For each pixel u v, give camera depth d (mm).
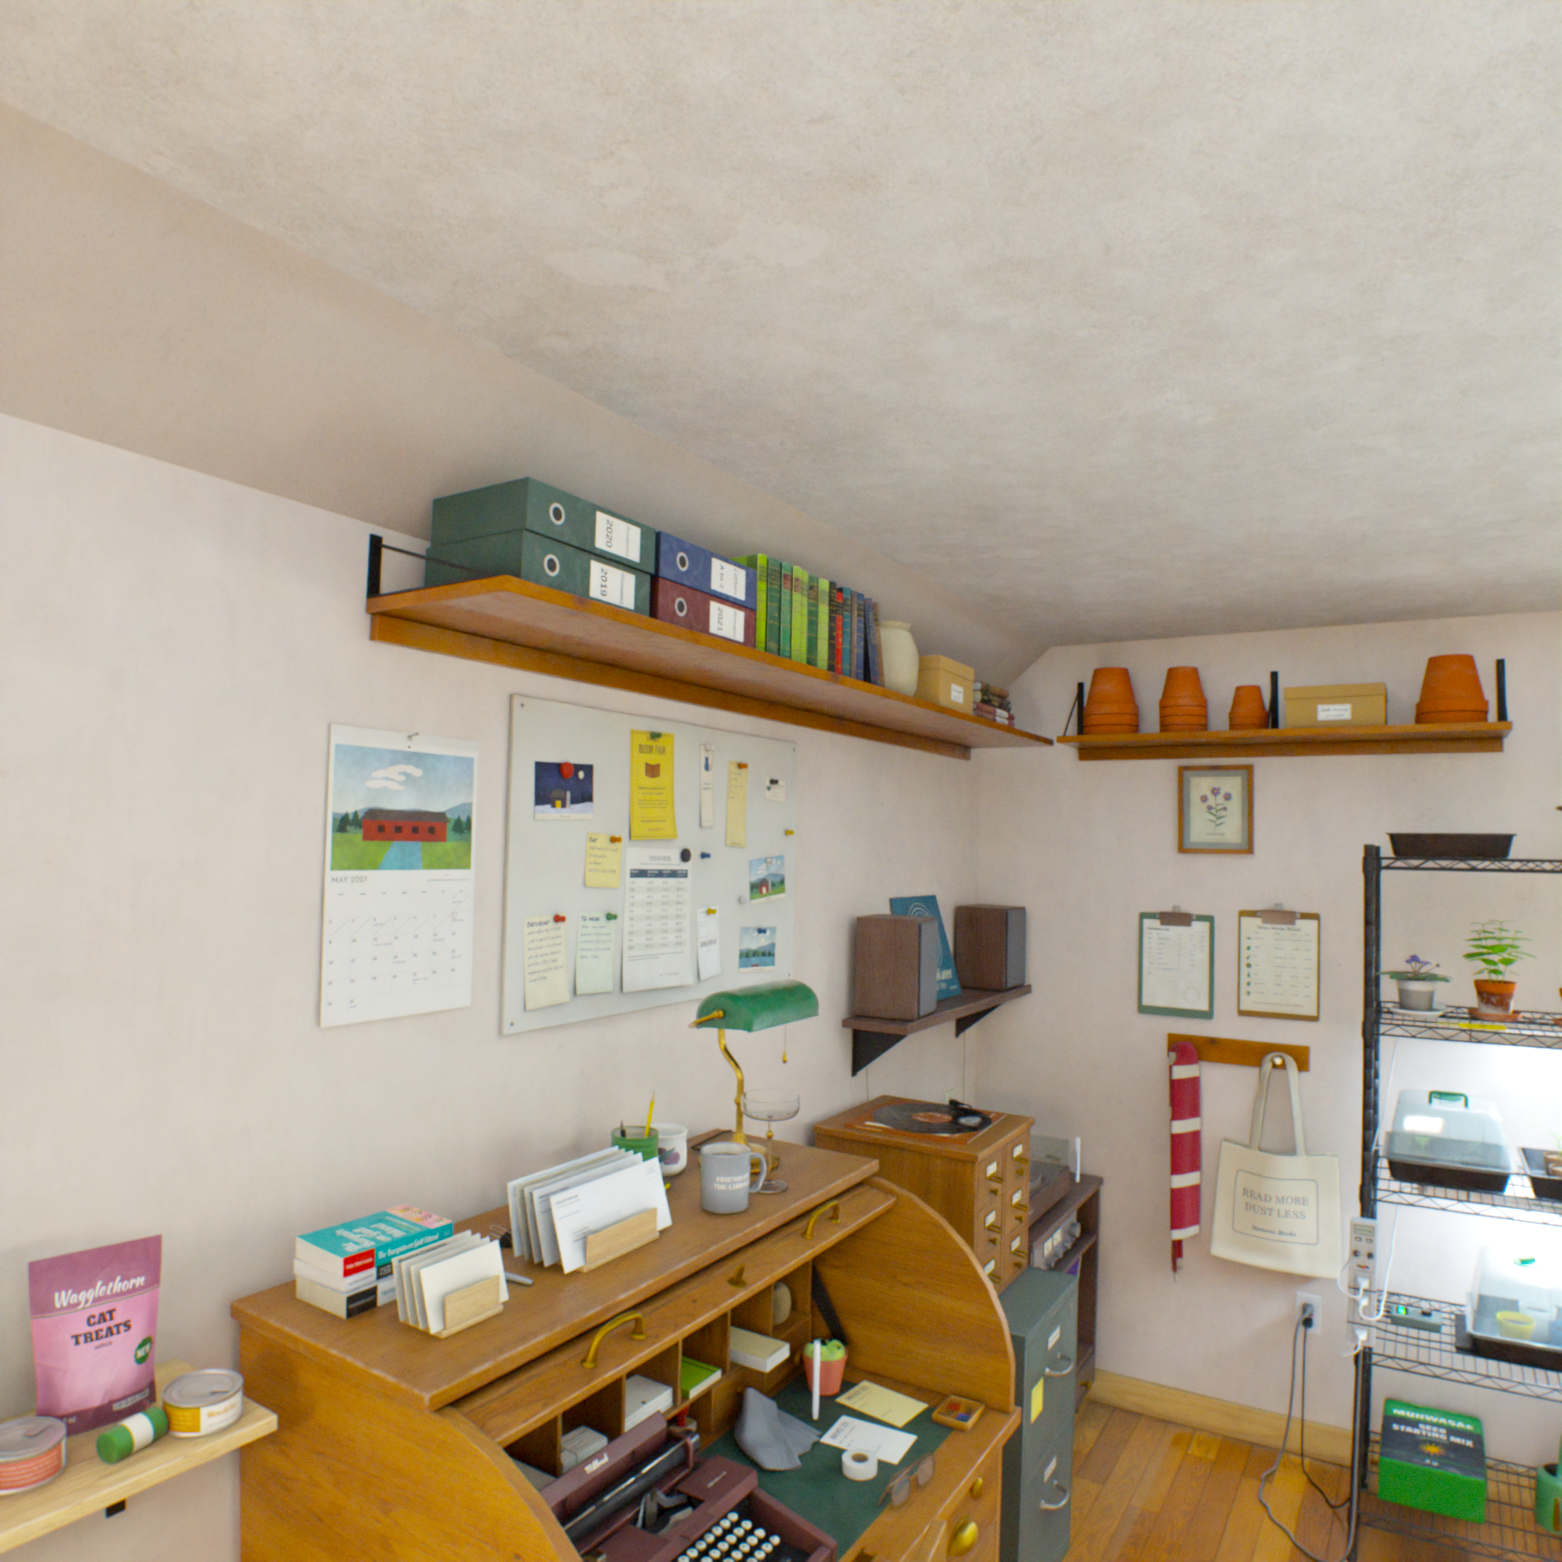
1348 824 3038
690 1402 1714
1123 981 3355
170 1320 1291
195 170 1038
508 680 1810
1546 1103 2730
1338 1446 2915
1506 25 798
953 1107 2754
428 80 913
